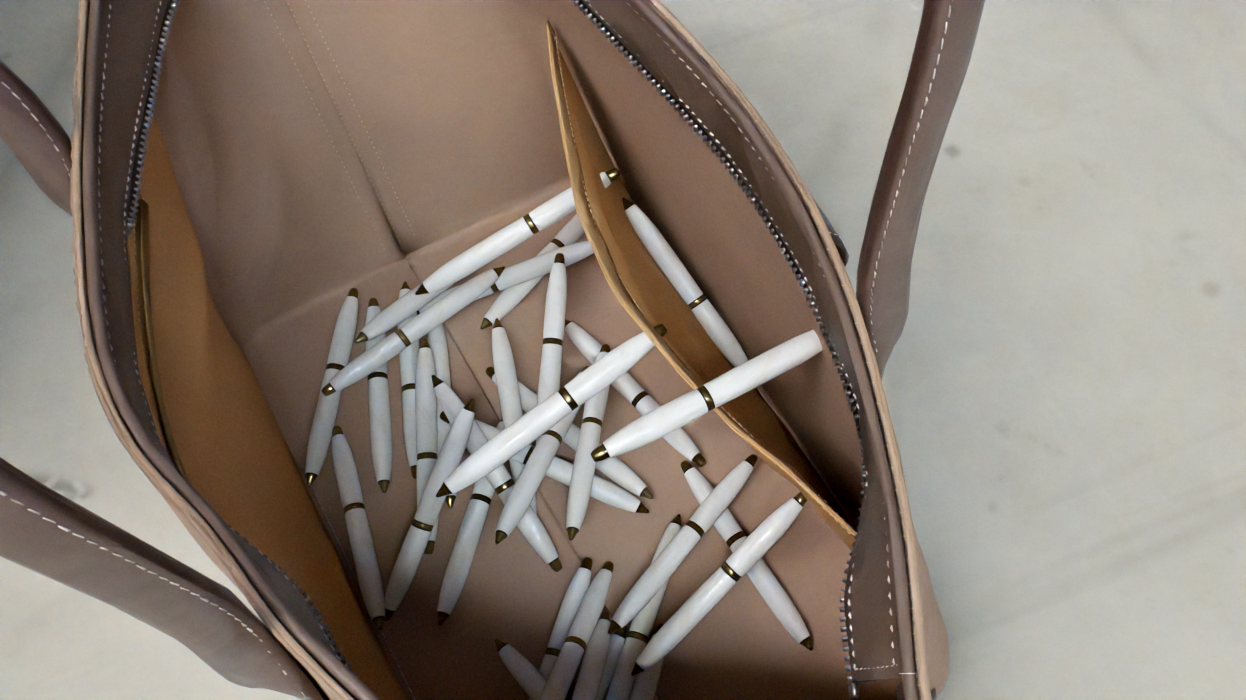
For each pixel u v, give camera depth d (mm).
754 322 534
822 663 535
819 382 477
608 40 469
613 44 466
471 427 541
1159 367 606
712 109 402
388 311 585
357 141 579
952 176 658
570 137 497
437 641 537
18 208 641
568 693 527
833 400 469
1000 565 558
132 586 253
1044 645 541
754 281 493
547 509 566
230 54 516
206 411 448
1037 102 682
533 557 555
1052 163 663
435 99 574
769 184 386
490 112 586
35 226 636
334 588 514
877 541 332
